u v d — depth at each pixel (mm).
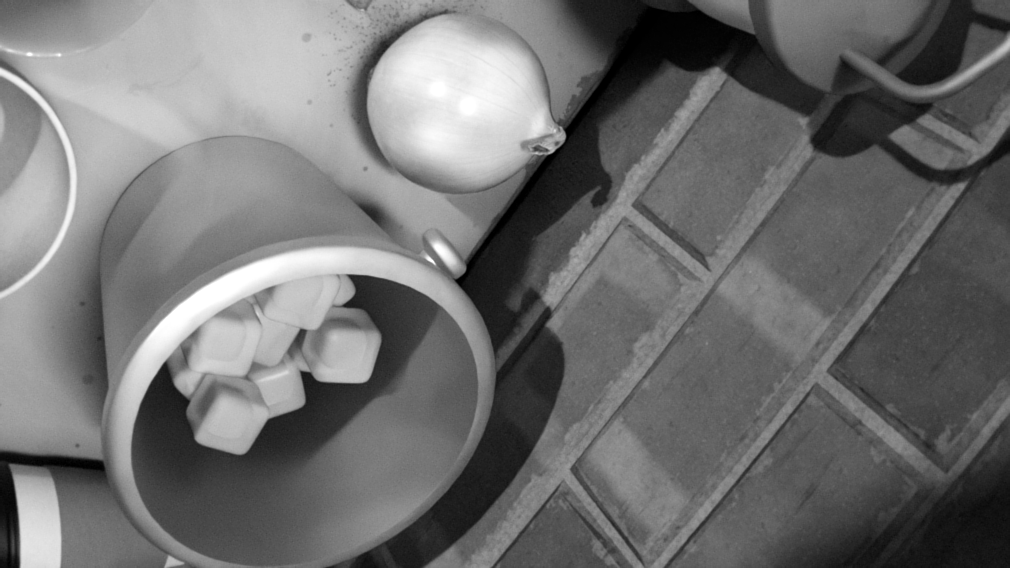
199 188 389
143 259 367
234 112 435
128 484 338
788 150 418
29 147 377
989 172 348
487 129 408
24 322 438
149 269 358
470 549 464
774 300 396
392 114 412
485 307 519
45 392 460
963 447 321
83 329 454
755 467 375
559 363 468
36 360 450
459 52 404
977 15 373
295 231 349
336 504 420
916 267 357
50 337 448
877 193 379
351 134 467
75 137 407
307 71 441
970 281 339
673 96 479
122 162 423
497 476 469
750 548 363
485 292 523
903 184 372
